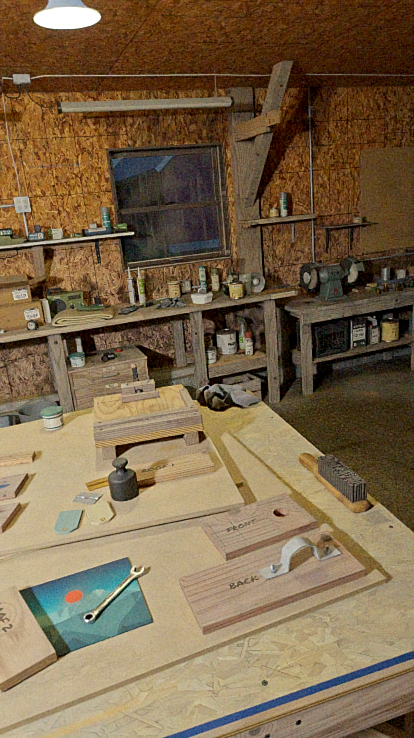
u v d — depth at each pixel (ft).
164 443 5.283
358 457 11.345
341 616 3.095
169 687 2.741
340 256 16.513
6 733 2.575
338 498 4.224
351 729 2.798
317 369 16.821
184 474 4.573
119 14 7.971
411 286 15.803
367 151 15.822
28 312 12.212
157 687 2.747
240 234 14.918
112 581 3.493
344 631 2.988
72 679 2.794
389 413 13.397
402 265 17.456
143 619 3.145
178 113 13.666
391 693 2.812
